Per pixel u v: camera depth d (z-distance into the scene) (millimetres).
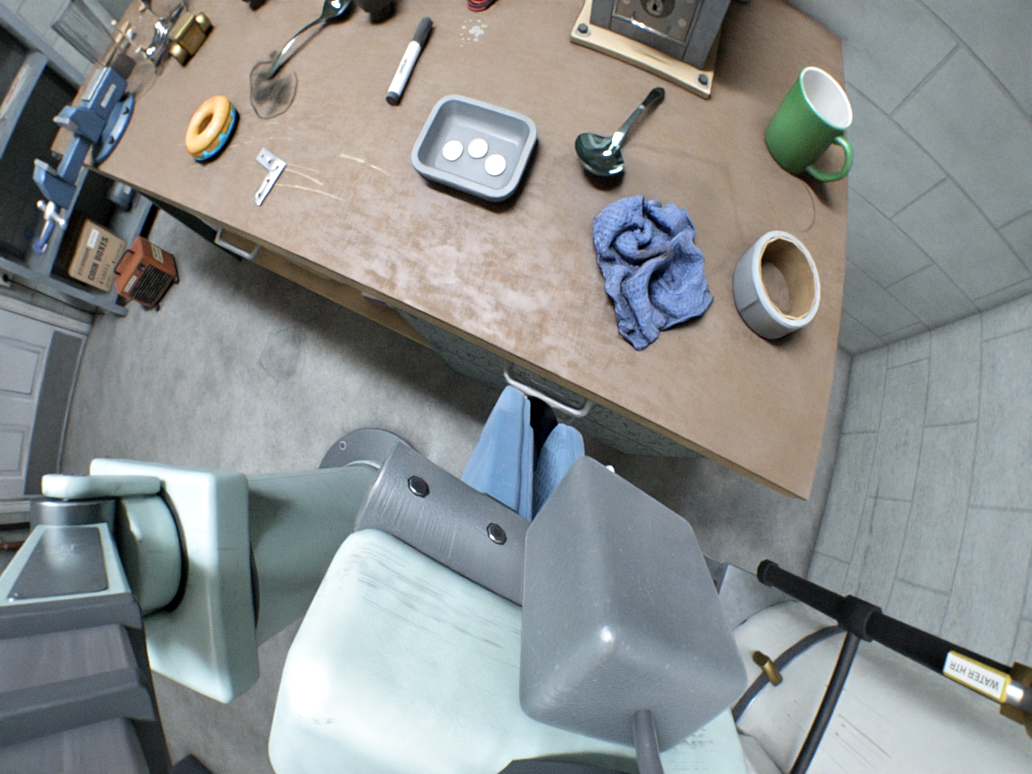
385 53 445
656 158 405
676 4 342
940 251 601
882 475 915
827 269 380
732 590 752
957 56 294
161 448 1316
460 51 437
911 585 673
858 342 1121
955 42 282
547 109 419
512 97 423
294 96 444
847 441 1136
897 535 782
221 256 1401
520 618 61
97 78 401
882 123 494
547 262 396
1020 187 337
